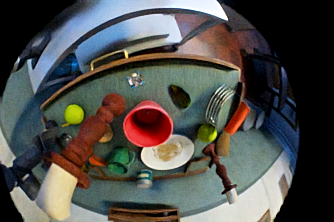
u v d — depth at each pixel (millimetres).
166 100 244
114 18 88
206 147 362
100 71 168
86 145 107
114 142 345
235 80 176
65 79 367
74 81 169
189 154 375
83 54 375
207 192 424
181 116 276
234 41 319
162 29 311
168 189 507
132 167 459
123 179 566
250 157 479
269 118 777
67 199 51
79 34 95
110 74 194
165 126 222
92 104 244
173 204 421
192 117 277
